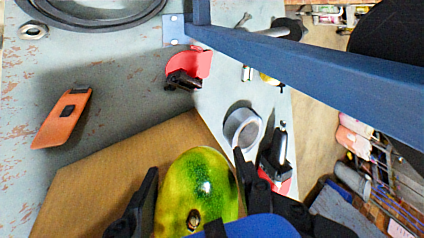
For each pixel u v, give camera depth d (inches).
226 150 15.80
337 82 3.69
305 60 4.36
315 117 86.07
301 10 86.96
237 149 5.03
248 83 18.14
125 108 11.40
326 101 3.90
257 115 17.24
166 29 13.29
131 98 11.66
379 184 89.41
